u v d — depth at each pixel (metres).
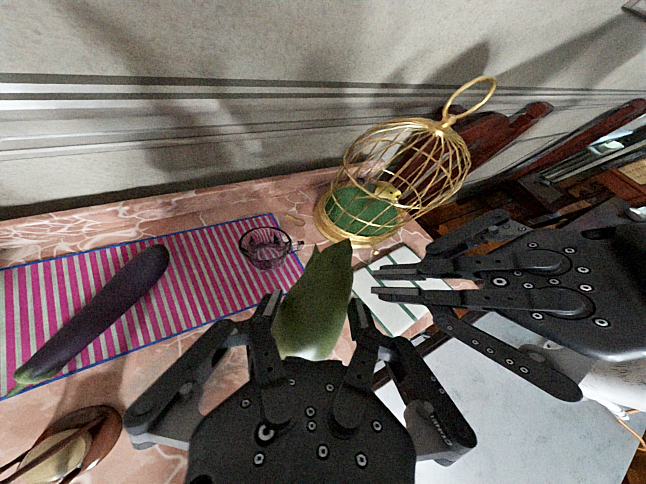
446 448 0.081
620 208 1.001
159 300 0.287
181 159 0.315
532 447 0.316
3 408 0.212
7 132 0.194
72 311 0.260
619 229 0.090
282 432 0.074
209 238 0.348
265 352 0.101
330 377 0.098
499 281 0.114
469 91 0.415
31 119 0.187
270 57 0.232
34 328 0.245
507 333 0.405
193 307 0.292
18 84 0.169
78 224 0.285
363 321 0.142
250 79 0.245
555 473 0.305
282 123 0.307
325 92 0.286
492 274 0.118
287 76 0.259
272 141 0.353
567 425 0.343
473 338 0.107
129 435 0.072
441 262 0.138
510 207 2.020
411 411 0.093
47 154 0.229
